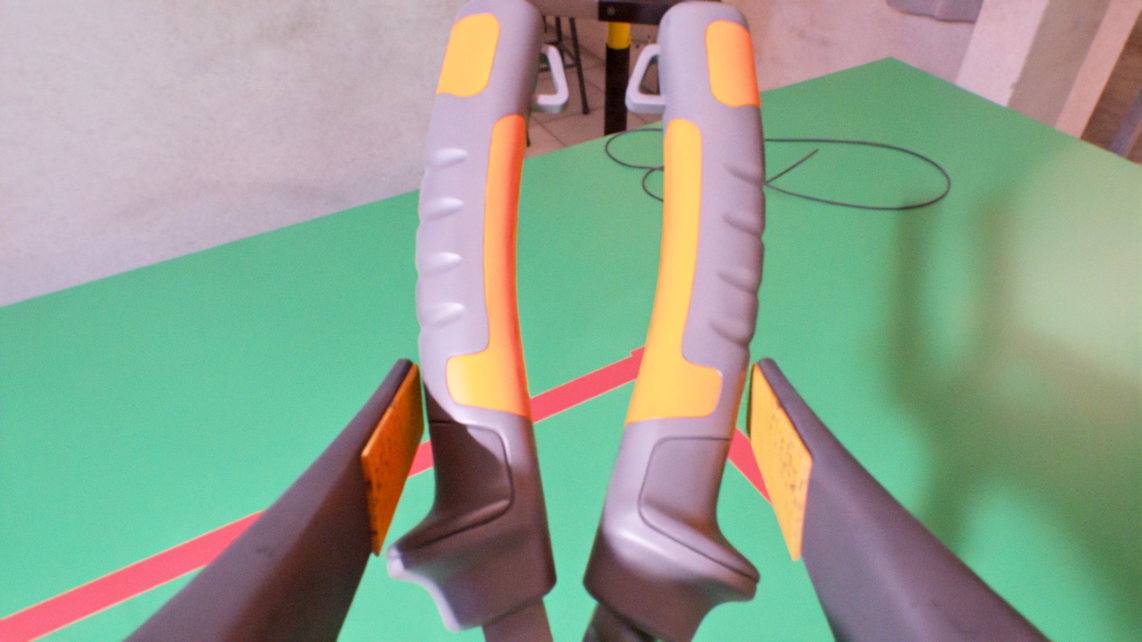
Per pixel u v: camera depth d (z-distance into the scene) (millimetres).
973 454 492
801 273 639
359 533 107
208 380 552
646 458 126
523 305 612
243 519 461
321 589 92
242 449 503
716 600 123
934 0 1641
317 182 823
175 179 747
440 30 792
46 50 634
